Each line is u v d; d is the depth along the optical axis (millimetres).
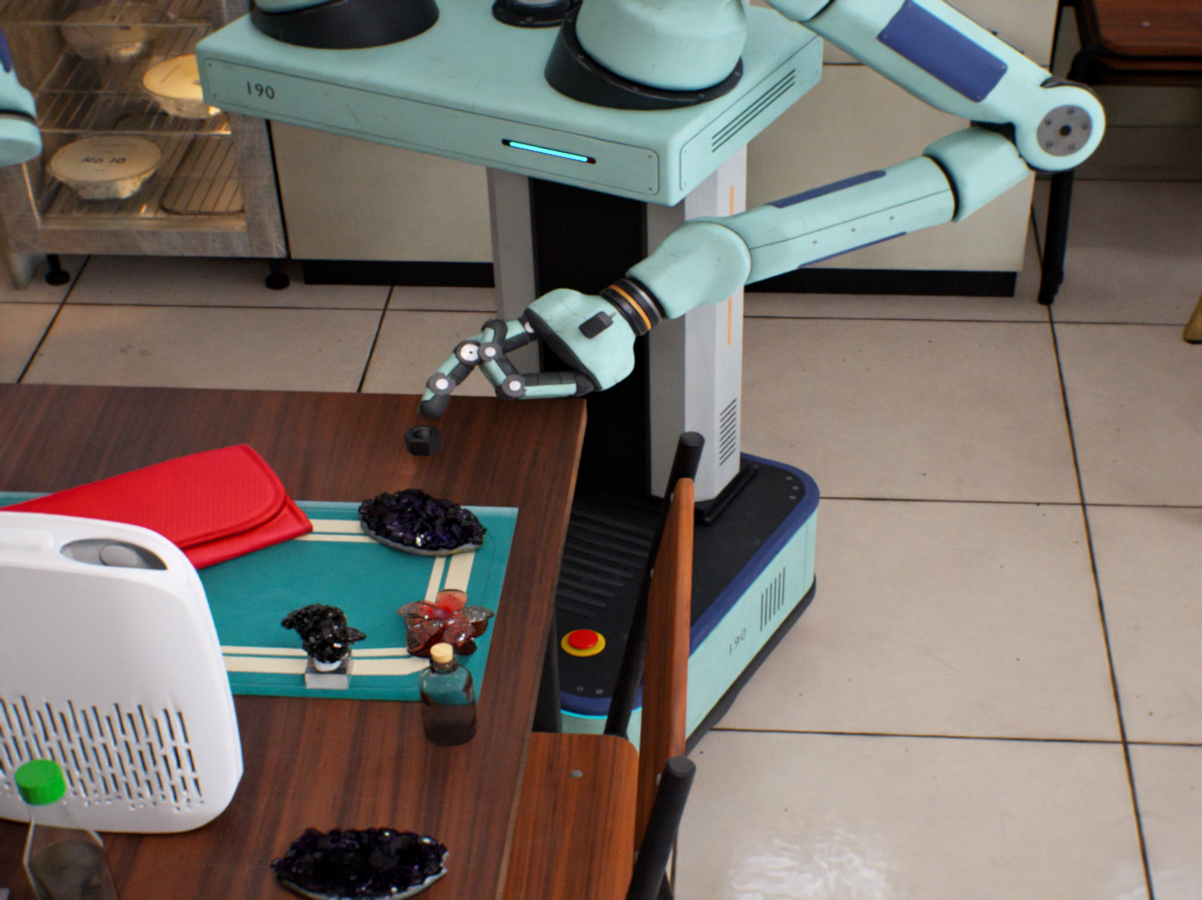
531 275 2484
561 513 1874
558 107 1951
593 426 2598
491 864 1528
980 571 2902
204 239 3448
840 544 2958
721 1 1873
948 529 2981
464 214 3375
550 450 1954
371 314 3495
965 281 3478
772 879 2444
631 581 2515
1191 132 3805
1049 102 2006
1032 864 2454
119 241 3463
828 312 3468
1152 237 3646
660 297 1967
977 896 2415
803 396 3266
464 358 1950
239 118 3239
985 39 1977
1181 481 3062
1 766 1530
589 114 1937
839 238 2003
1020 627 2803
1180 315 3436
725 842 2494
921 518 3004
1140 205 3741
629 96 1931
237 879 1522
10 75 1904
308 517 1874
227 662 1715
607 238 2392
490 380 1978
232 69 2080
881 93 3171
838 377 3308
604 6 1902
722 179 2310
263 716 1664
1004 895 2416
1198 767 2579
